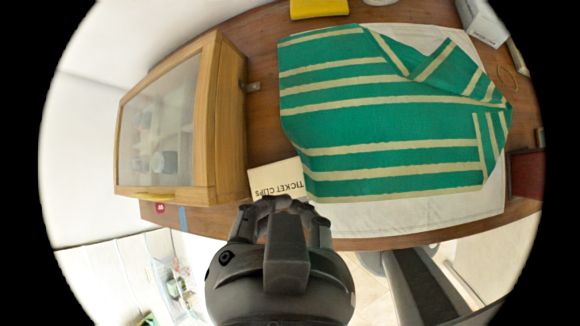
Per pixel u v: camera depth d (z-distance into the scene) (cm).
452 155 19.6
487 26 11.9
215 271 7.0
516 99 13.9
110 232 42.7
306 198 22.8
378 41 22.9
